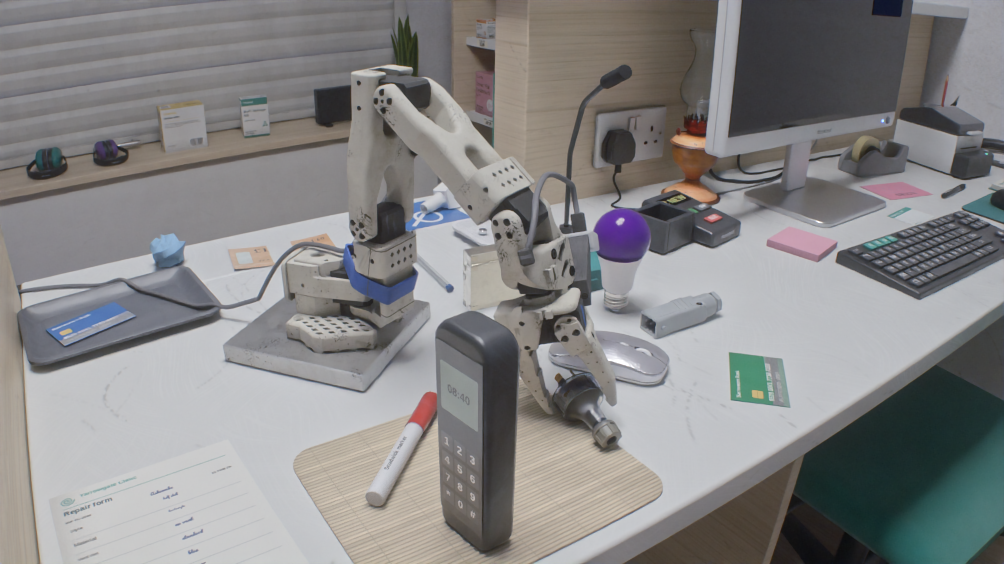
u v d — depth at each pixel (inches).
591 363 22.14
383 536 18.39
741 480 21.19
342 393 24.58
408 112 20.87
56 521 18.04
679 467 21.20
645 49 42.23
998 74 57.75
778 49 36.97
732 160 50.74
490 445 16.25
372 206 23.25
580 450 21.85
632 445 22.21
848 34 40.71
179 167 96.40
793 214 41.53
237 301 30.70
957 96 61.72
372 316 25.93
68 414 22.67
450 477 17.81
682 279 33.41
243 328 27.03
